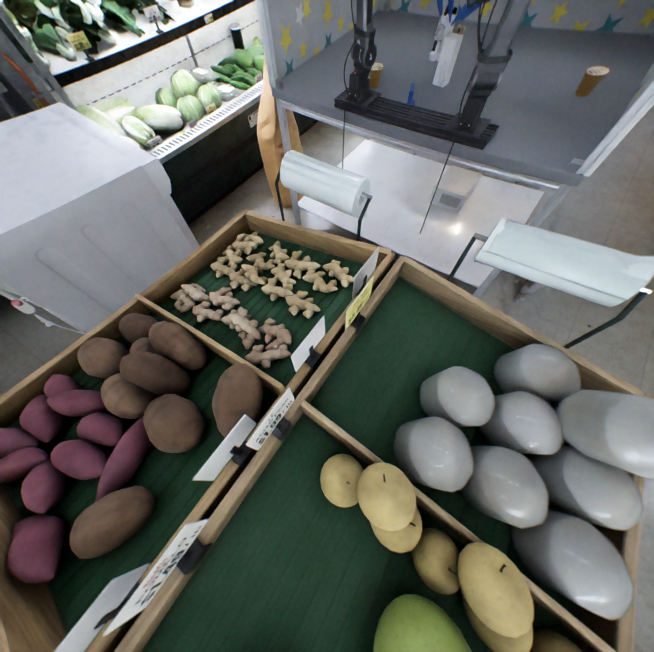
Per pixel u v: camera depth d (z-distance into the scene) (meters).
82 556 0.485
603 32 1.401
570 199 2.143
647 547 1.171
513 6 0.816
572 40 1.397
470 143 1.063
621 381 0.663
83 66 1.531
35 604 0.482
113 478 0.552
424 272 0.726
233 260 0.936
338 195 0.766
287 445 0.570
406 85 1.324
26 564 0.479
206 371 0.710
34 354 1.687
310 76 1.415
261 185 2.428
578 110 1.130
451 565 0.473
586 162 0.926
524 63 1.337
